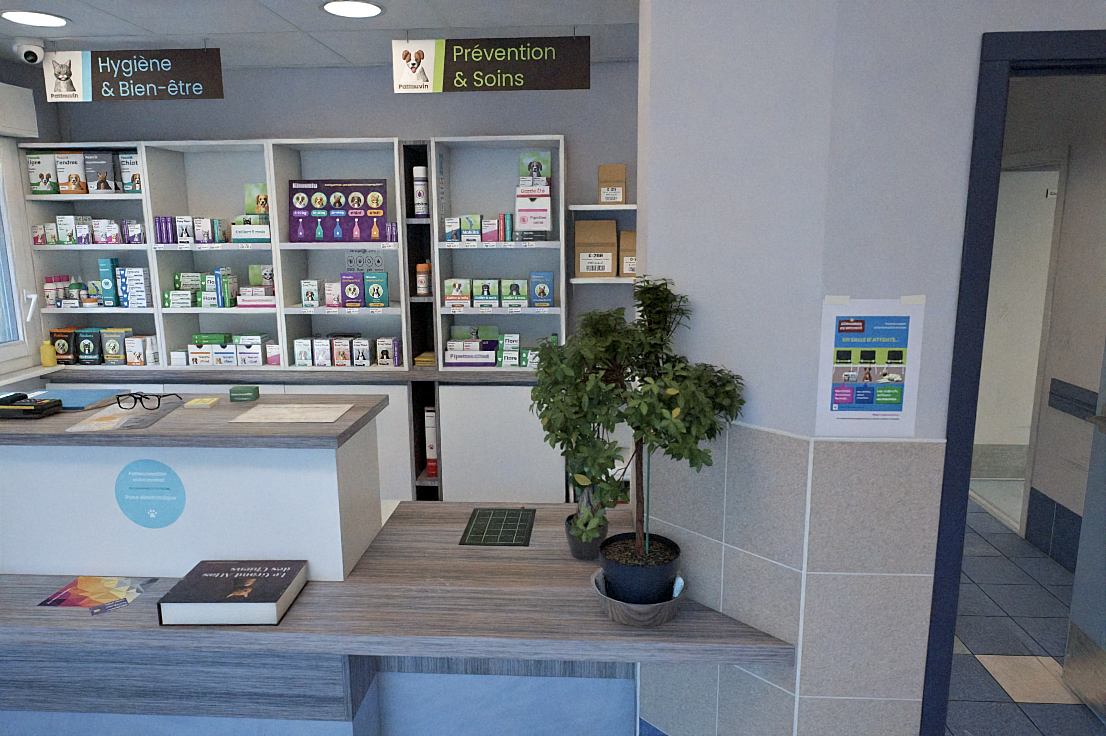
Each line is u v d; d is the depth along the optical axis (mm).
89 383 3659
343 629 1834
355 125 3692
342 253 3800
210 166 3760
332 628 1839
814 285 1605
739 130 1691
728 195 1735
